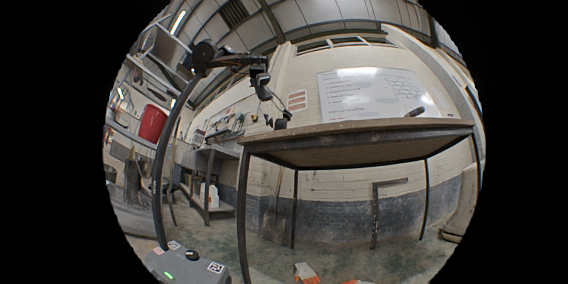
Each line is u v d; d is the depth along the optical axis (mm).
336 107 1106
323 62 1484
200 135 2333
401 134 194
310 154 481
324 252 557
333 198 851
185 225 471
